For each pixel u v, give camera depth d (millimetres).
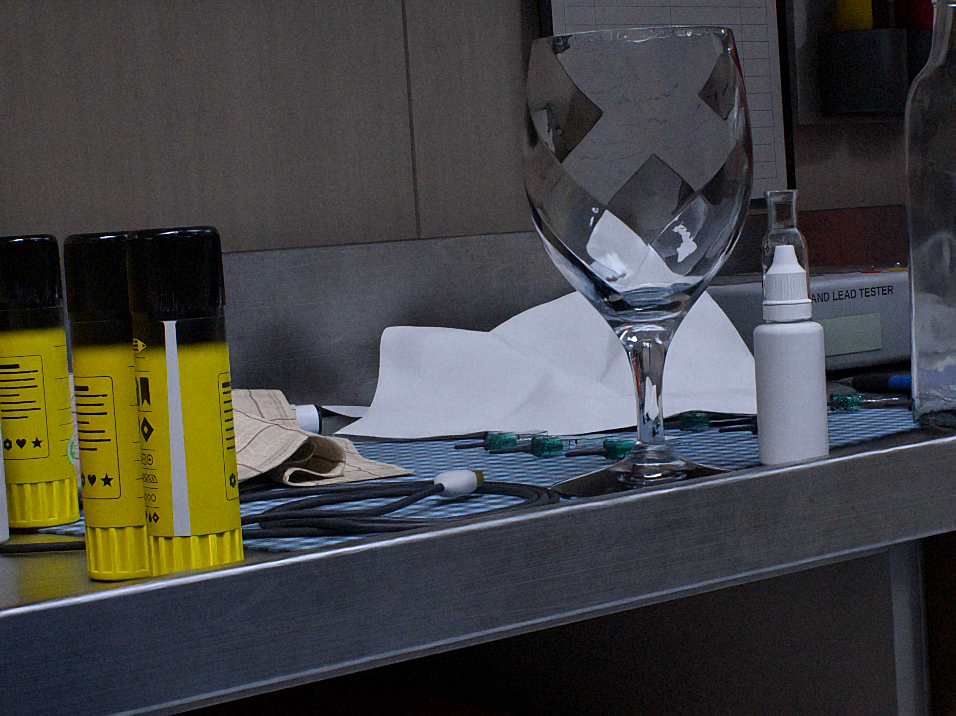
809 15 1521
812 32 1523
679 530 748
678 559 748
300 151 1258
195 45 1212
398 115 1304
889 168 1597
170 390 657
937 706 907
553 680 1071
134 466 690
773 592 948
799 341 862
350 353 1253
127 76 1184
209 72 1218
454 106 1332
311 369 1236
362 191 1287
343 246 1249
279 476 905
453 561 684
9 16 1138
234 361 1202
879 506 816
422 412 1115
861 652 912
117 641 606
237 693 689
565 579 714
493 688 1109
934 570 902
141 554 693
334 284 1245
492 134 1351
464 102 1337
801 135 1535
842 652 920
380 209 1296
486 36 1348
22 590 688
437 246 1294
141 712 612
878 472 816
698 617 986
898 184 1604
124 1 1182
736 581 836
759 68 1483
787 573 855
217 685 628
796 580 937
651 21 1416
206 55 1216
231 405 671
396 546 669
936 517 838
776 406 866
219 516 663
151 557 668
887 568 896
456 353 1160
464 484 817
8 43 1138
